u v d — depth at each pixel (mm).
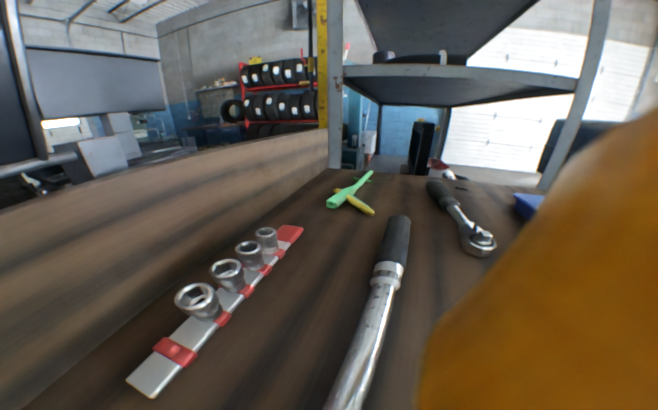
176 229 150
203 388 77
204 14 3335
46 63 371
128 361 84
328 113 475
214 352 99
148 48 3865
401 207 292
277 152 274
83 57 452
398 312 129
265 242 176
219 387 79
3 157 250
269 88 3645
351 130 2037
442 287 149
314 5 2804
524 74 301
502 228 227
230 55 3791
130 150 705
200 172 164
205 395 73
